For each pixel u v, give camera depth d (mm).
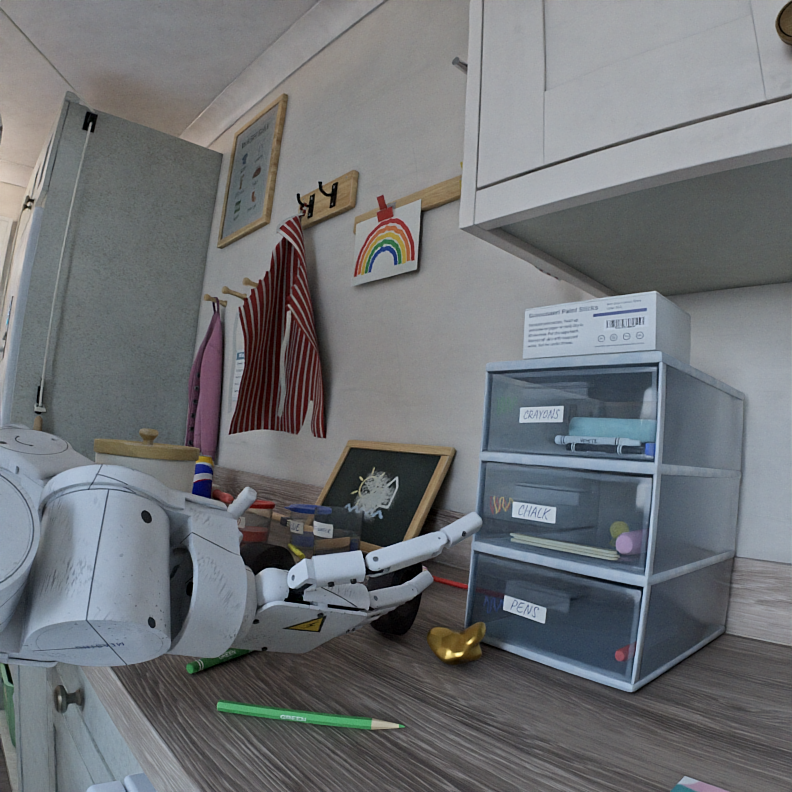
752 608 571
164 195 1878
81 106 1670
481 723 366
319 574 332
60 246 1657
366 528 1003
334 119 1429
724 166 365
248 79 1804
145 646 287
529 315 585
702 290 673
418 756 317
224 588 315
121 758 433
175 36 1586
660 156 394
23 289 1613
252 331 1339
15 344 1602
